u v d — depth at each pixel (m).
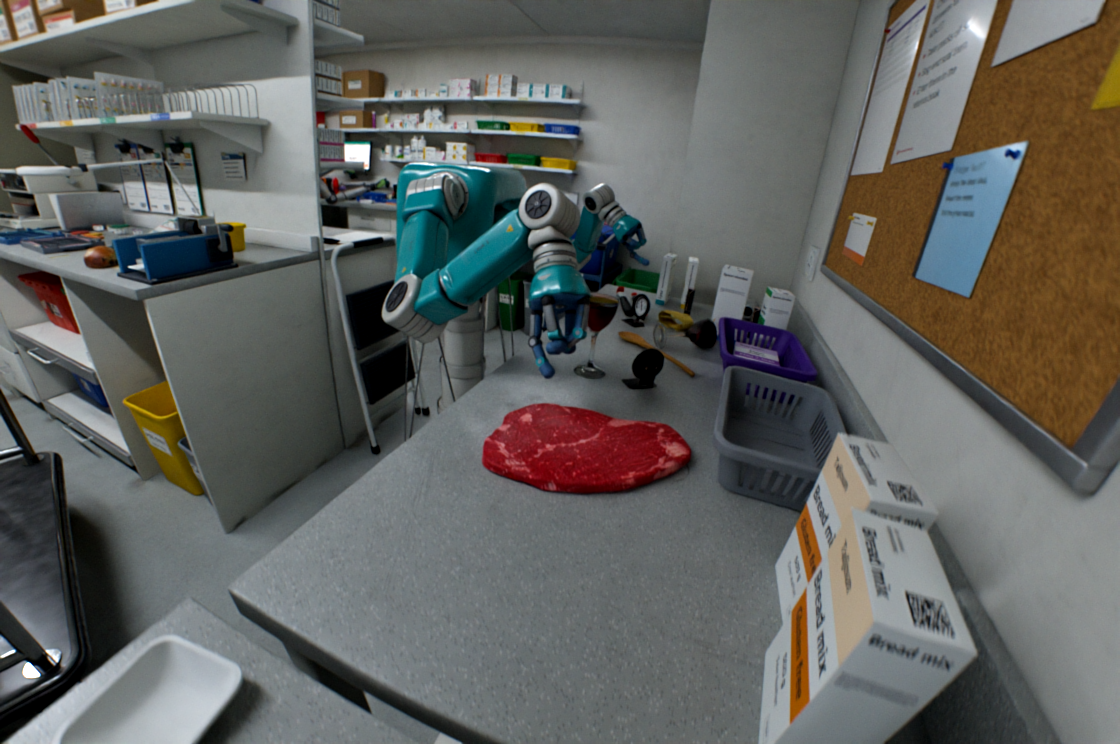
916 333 0.452
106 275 1.044
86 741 0.194
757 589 0.386
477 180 0.931
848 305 0.757
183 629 0.274
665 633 0.338
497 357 3.061
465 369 1.293
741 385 0.699
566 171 3.167
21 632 0.620
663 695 0.289
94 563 1.151
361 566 0.360
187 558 1.248
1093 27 0.246
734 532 0.456
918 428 0.433
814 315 0.990
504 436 0.549
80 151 1.842
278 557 0.351
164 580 1.159
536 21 2.657
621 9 2.306
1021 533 0.258
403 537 0.399
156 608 1.074
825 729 0.214
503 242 0.594
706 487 0.525
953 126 0.435
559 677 0.295
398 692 0.269
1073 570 0.211
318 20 1.223
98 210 1.656
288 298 1.444
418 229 0.768
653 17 2.363
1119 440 0.195
